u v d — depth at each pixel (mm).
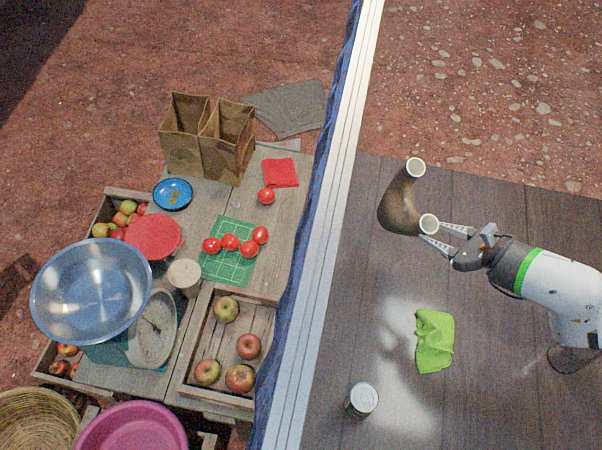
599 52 3438
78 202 2471
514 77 3226
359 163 1608
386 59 3246
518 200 1565
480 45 3391
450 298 1359
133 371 1330
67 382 1875
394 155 2780
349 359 1246
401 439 1149
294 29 3357
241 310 1435
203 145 1557
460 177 1603
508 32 3493
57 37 3150
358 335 1283
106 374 1322
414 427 1166
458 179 1598
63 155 2629
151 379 1322
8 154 2606
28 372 2002
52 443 1858
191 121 1729
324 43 3294
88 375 1317
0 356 2029
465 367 1254
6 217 2394
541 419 1195
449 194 1561
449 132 2910
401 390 1212
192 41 3222
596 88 3218
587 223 1532
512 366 1263
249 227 1605
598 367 1277
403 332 1295
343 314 1312
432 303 1347
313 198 904
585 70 3304
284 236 1597
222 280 1494
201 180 1701
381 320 1310
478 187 1584
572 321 886
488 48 3371
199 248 1553
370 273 1386
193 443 1704
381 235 1459
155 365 1252
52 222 2398
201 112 1688
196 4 3439
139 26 3265
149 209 1622
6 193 2472
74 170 2578
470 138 2896
